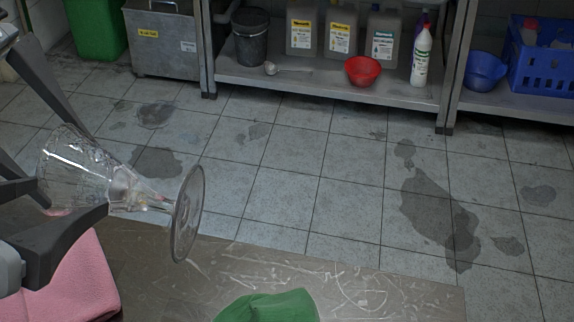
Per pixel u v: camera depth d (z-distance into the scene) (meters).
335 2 2.589
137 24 2.646
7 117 2.543
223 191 2.154
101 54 2.931
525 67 2.337
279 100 2.666
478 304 1.745
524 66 2.336
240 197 2.128
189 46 2.637
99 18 2.802
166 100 2.661
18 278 0.338
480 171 2.256
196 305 0.717
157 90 2.732
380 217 2.047
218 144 2.390
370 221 2.030
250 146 2.380
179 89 2.740
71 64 2.931
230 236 1.968
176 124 2.506
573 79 2.321
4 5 2.658
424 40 2.378
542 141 2.418
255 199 2.120
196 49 2.637
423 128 2.490
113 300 0.694
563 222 2.031
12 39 0.556
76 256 0.760
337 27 2.600
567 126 2.508
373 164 2.288
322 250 1.919
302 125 2.504
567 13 2.698
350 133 2.458
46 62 0.572
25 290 0.716
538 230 1.998
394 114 2.577
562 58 2.284
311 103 2.647
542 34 2.559
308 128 2.486
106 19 2.806
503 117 2.562
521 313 1.720
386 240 1.957
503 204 2.104
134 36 2.686
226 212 2.063
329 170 2.257
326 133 2.457
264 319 0.626
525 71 2.346
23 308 0.702
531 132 2.470
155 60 2.730
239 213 2.060
